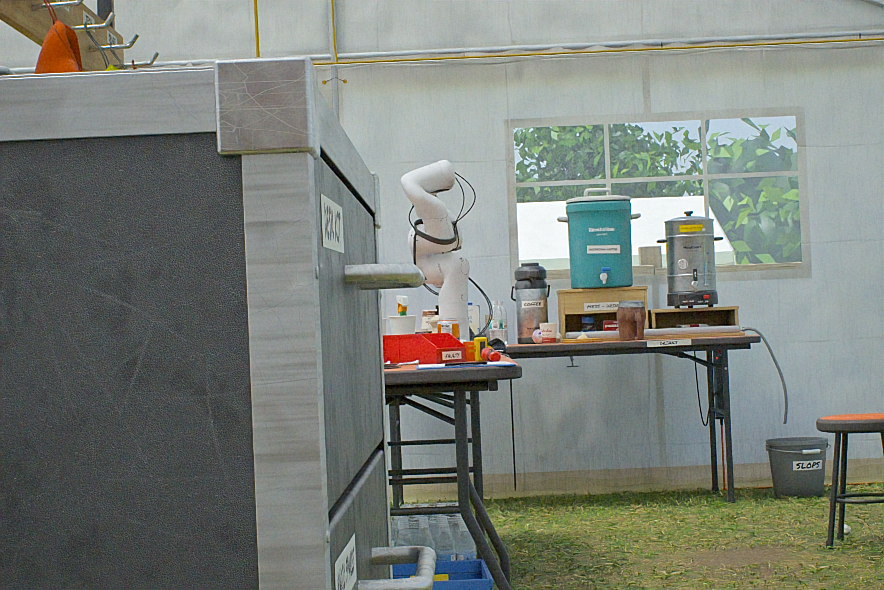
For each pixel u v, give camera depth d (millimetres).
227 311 784
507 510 8502
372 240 1343
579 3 9250
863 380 9162
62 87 785
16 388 785
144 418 784
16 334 785
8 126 785
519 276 8888
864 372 9163
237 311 784
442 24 9253
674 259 8784
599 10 9248
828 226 9174
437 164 6090
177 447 783
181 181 785
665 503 8562
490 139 9205
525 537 7470
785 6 9231
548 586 5983
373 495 1209
